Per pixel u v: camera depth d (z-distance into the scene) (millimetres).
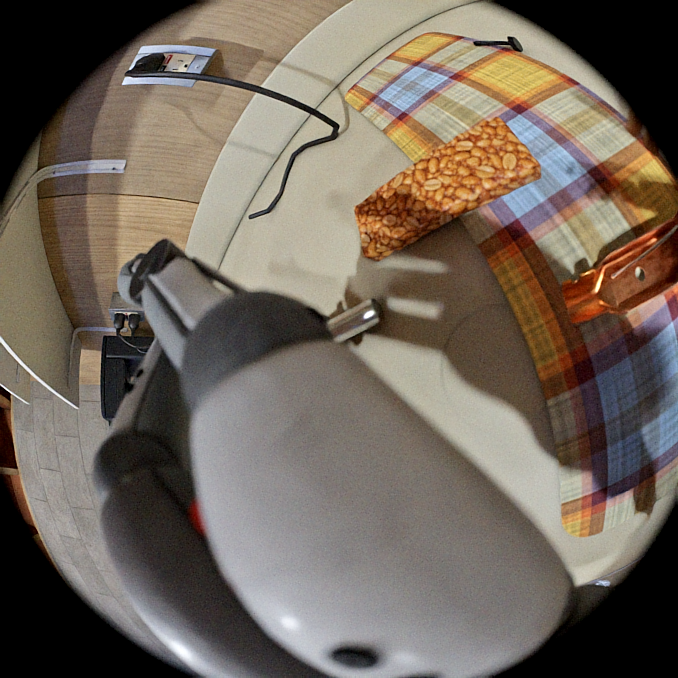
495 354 102
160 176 253
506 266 95
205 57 86
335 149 197
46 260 194
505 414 96
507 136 69
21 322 123
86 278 329
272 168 315
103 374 405
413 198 118
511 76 57
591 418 61
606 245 53
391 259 150
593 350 63
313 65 161
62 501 342
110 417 381
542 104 52
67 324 372
